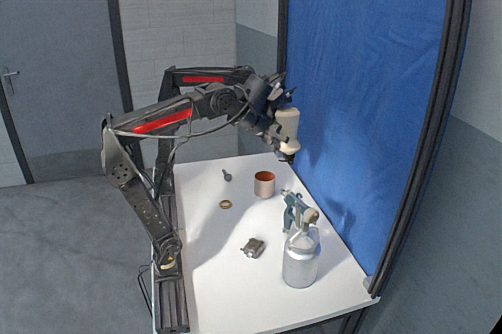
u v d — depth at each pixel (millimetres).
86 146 2518
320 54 945
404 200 595
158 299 711
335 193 975
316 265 758
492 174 489
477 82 498
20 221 2064
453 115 571
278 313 720
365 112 754
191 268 852
